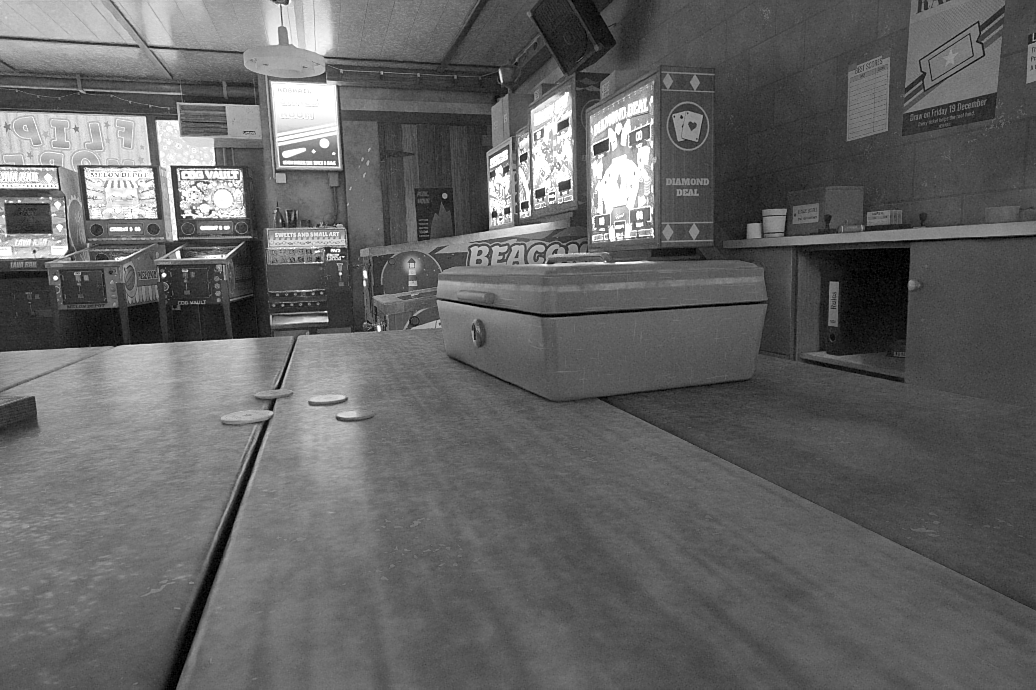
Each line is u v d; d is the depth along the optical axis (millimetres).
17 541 227
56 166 6415
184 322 7569
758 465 284
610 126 3089
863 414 366
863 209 2714
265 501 257
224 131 7191
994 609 167
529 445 324
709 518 228
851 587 179
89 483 286
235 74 6863
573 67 4678
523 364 447
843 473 270
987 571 187
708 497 248
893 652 150
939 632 158
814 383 455
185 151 7444
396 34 5786
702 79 2671
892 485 255
